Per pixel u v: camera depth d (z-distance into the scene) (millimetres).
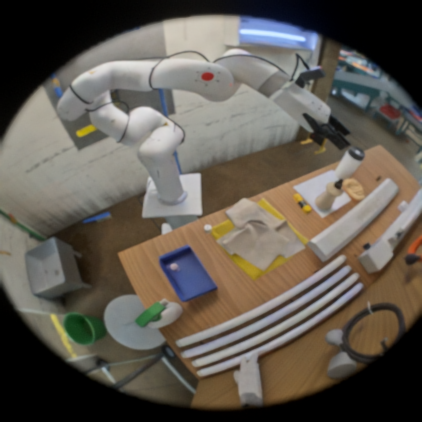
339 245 601
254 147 2041
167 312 437
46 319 1110
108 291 1345
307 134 2152
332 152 2168
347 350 190
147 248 650
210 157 1880
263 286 583
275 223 693
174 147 586
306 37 762
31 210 1208
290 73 1257
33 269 1090
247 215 707
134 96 978
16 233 1069
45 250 1209
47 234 1548
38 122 724
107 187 1555
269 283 587
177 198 779
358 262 606
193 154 1739
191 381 953
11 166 799
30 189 1061
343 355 180
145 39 619
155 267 616
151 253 641
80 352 990
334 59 1115
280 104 316
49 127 810
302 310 533
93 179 1396
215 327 486
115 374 919
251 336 495
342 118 2704
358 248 636
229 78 264
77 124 925
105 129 467
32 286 957
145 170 1626
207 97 314
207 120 1455
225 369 430
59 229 1607
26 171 927
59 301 1205
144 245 656
